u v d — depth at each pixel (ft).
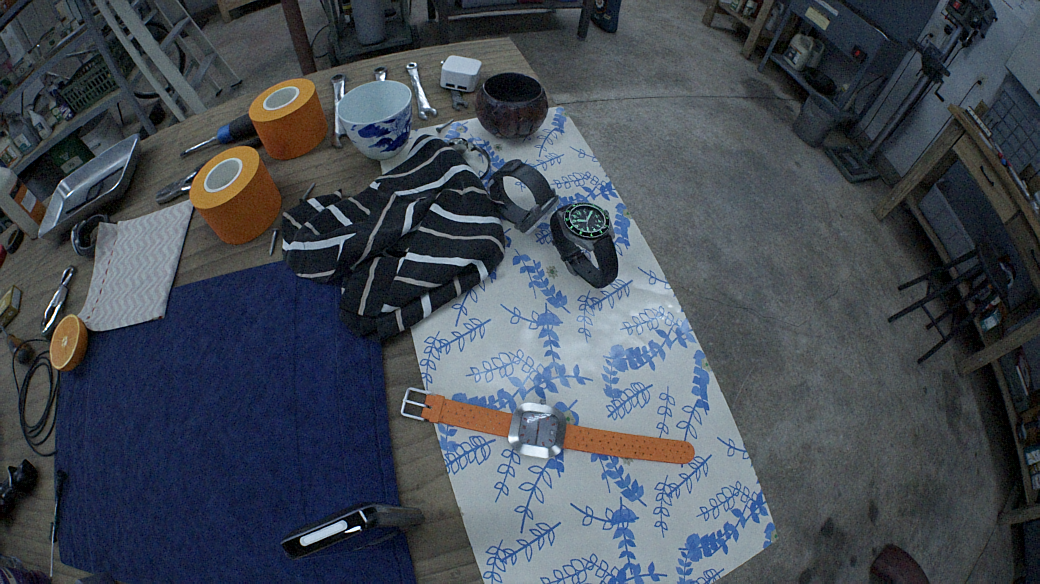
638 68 7.044
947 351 4.412
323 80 1.710
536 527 0.878
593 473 0.952
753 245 5.015
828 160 6.404
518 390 1.049
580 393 1.056
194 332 1.022
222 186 1.166
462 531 0.863
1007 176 2.622
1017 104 2.484
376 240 1.139
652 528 0.884
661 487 0.938
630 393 1.063
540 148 1.505
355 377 1.018
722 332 4.325
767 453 3.634
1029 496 2.122
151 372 0.934
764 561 3.037
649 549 0.855
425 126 1.539
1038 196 2.308
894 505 3.206
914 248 5.542
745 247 4.982
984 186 3.202
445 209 1.262
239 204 1.079
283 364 1.012
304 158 1.425
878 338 4.438
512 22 7.689
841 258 5.106
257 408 0.941
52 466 0.674
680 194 5.339
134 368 0.928
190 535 0.724
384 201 1.286
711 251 4.888
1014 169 2.967
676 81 6.963
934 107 4.676
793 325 4.439
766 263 4.884
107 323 0.968
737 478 0.950
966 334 4.639
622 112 6.181
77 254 1.123
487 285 1.196
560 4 6.658
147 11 7.032
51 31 2.343
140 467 0.781
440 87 1.686
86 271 1.088
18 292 0.942
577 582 0.810
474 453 0.960
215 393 0.941
